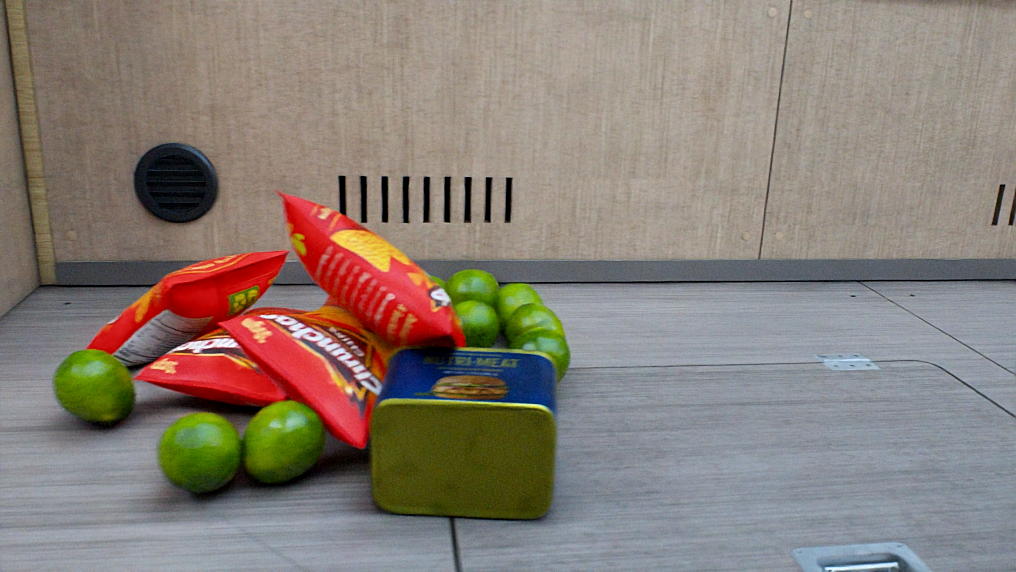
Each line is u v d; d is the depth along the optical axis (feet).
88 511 1.818
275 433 1.873
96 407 2.094
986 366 2.801
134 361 2.496
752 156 3.437
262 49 3.054
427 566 1.689
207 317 2.376
